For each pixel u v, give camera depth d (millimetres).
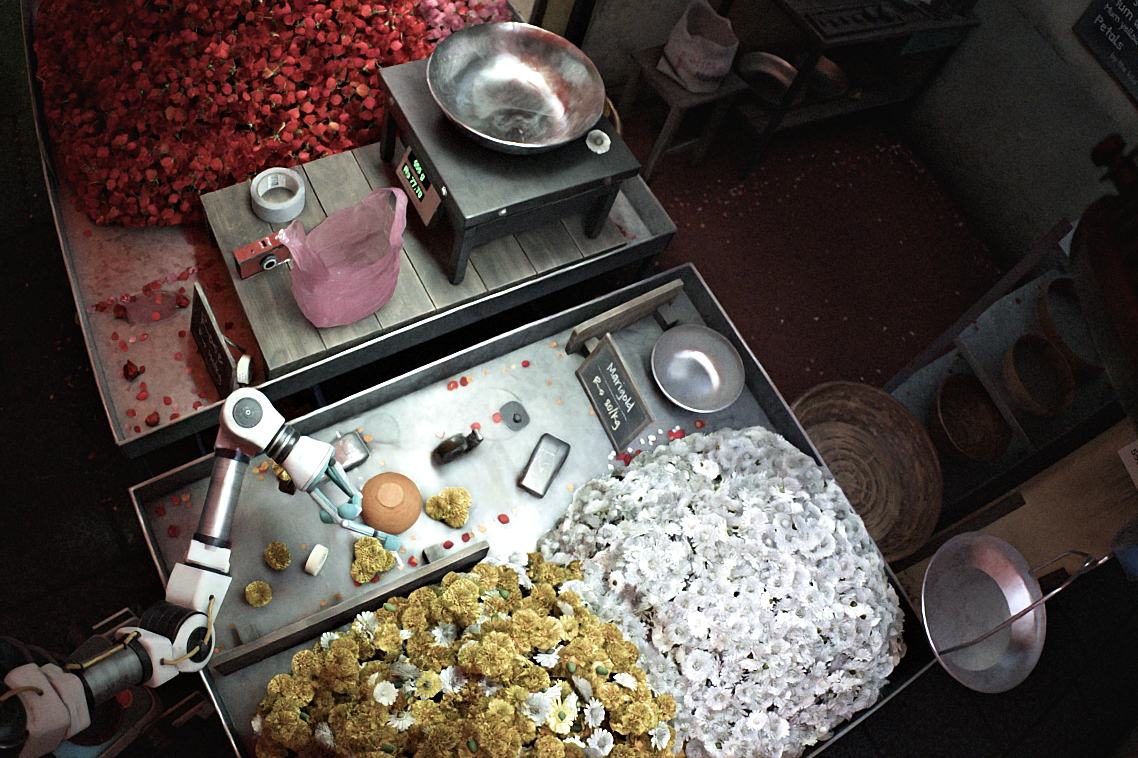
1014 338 2121
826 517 1470
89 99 1669
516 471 1674
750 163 3336
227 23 1623
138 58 1581
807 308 3200
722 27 2896
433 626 1398
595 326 1756
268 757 1229
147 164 1628
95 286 1640
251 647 1311
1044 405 2039
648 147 3402
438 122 1564
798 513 1430
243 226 1648
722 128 3565
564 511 1657
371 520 1545
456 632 1394
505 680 1225
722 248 3238
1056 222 3285
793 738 1390
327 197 1726
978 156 3530
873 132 3825
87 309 1610
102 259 1671
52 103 1657
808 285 3257
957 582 1417
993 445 2345
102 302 1627
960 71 3431
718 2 3161
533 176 1553
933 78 3482
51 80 1686
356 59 1774
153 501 1494
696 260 3179
